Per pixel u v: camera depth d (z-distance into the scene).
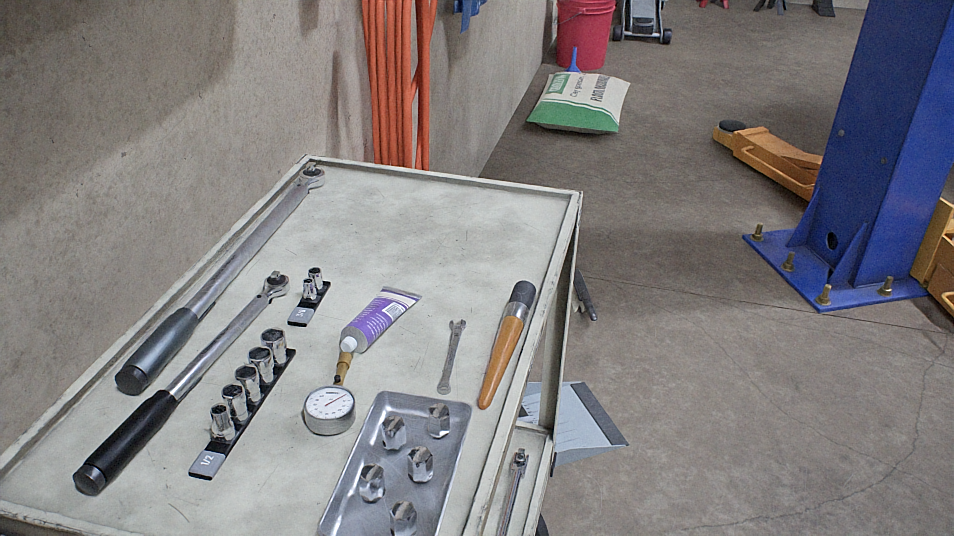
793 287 2.490
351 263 1.122
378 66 1.575
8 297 0.842
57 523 0.728
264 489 0.781
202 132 1.154
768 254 2.629
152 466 0.803
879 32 2.236
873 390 2.102
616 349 2.222
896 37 2.178
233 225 1.181
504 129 3.473
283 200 1.222
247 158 1.295
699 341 2.260
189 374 0.886
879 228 2.356
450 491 0.784
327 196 1.286
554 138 3.408
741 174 3.157
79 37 0.884
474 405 0.887
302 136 1.485
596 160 3.235
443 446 0.830
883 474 1.857
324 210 1.247
